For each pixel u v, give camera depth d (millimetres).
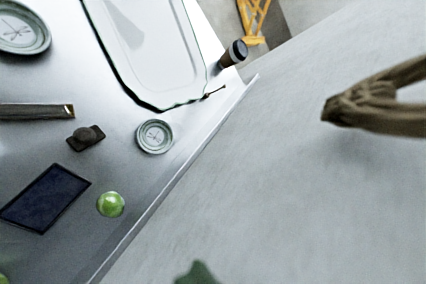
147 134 393
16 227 264
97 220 332
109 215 311
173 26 455
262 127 311
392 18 308
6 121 263
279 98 357
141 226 312
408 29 253
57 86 302
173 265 199
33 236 276
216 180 276
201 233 209
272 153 237
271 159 229
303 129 234
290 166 199
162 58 430
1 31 258
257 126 326
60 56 307
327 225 131
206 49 531
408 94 172
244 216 187
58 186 289
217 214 216
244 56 488
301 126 242
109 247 302
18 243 265
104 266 273
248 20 1915
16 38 267
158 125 410
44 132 289
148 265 227
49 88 296
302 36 634
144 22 404
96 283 265
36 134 283
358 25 381
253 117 369
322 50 406
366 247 109
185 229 234
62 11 311
